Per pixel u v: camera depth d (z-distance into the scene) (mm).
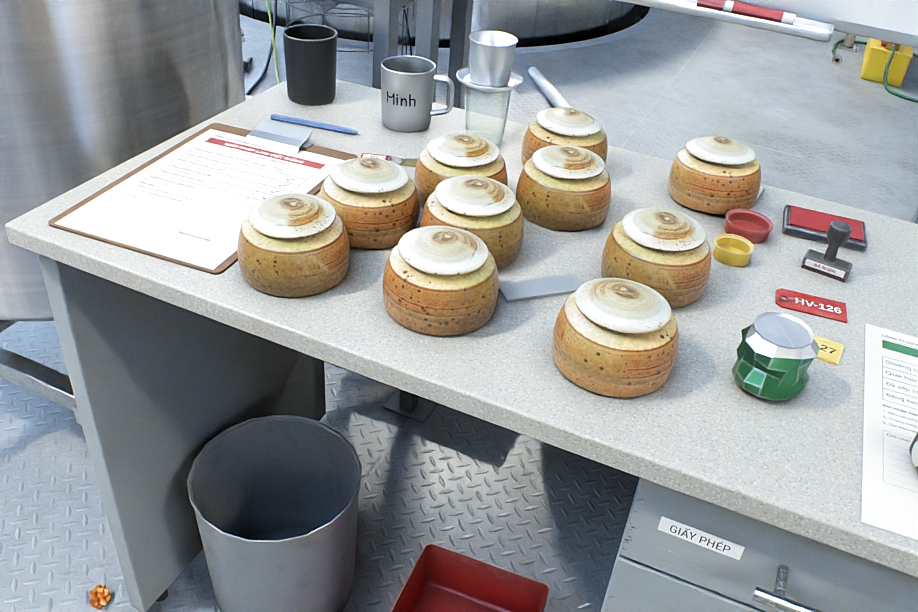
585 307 732
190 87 1337
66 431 1683
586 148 1059
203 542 1267
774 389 738
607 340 716
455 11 2025
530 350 788
